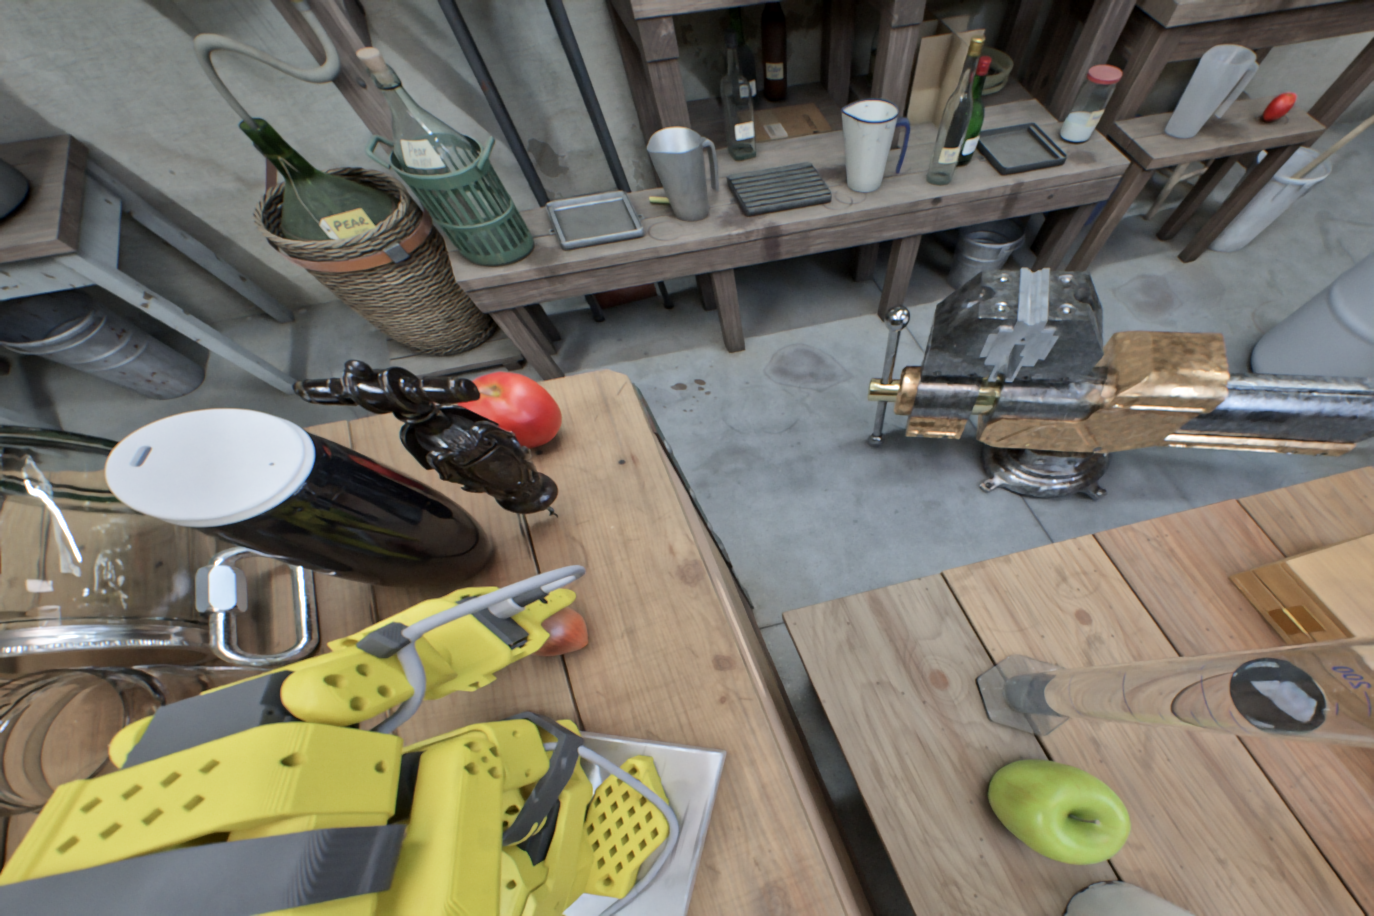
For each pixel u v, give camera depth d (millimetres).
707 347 1479
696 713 280
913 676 348
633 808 240
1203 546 384
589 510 325
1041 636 359
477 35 1070
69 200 984
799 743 610
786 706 694
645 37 888
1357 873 306
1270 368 1373
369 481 210
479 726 164
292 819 94
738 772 269
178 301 1429
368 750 116
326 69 807
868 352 1474
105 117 1046
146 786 94
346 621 298
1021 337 835
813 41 1227
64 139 1035
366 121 899
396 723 141
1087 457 1186
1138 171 1225
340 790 104
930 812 317
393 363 1383
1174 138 1204
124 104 1035
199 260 1291
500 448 231
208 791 91
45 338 1258
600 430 348
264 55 800
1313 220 1684
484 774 141
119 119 1054
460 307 1273
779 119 1222
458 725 277
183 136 1104
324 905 90
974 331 841
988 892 302
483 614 194
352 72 835
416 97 1139
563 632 260
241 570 281
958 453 1348
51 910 78
